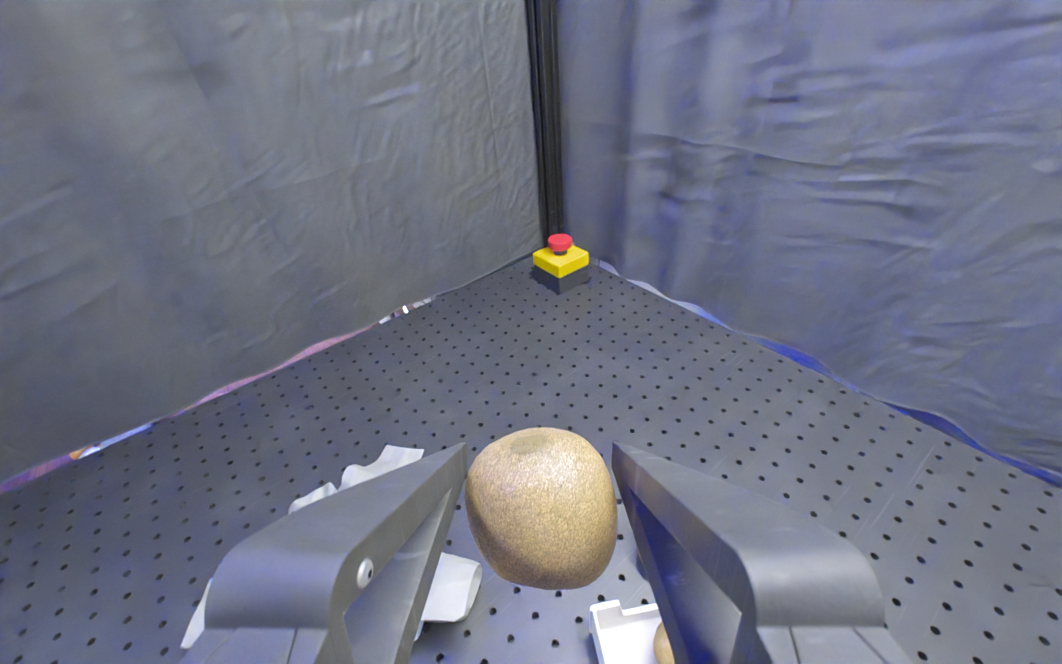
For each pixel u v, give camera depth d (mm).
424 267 704
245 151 490
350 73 518
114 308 480
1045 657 303
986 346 407
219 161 485
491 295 729
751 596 64
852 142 413
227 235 518
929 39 346
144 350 514
